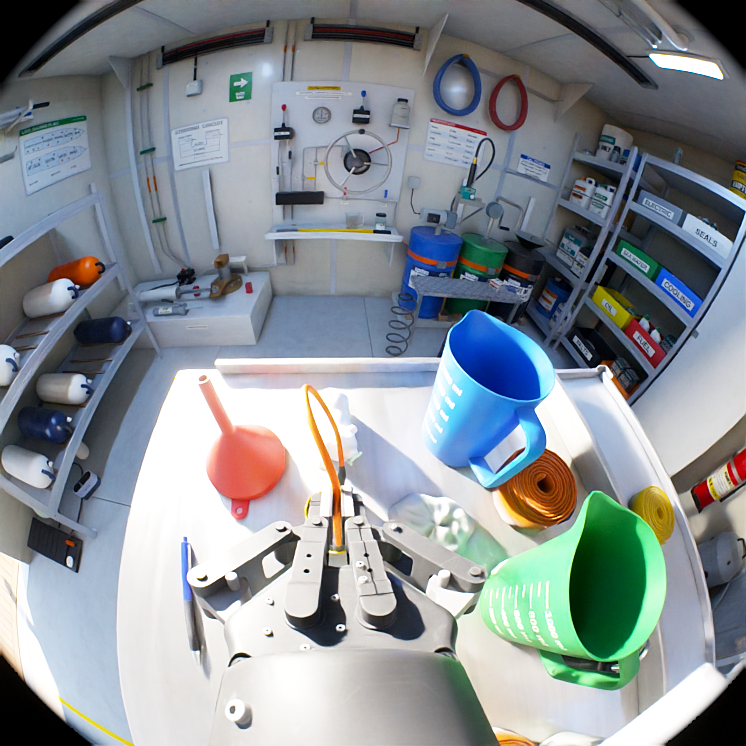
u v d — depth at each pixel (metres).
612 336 1.799
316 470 0.295
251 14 0.511
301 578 0.080
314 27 0.722
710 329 0.686
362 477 0.296
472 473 0.311
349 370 0.404
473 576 0.088
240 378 0.376
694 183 0.583
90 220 1.012
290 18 0.642
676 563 0.202
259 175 1.420
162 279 1.788
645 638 0.059
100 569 0.571
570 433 0.340
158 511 0.221
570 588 0.178
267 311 1.959
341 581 0.087
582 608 0.146
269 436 0.292
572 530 0.139
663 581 0.087
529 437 0.191
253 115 1.114
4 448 0.395
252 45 0.741
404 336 1.911
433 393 0.292
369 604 0.069
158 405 1.249
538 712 0.091
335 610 0.072
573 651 0.077
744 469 0.487
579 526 0.132
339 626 0.064
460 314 2.012
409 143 1.396
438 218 1.566
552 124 1.230
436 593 0.087
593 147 1.306
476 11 0.483
